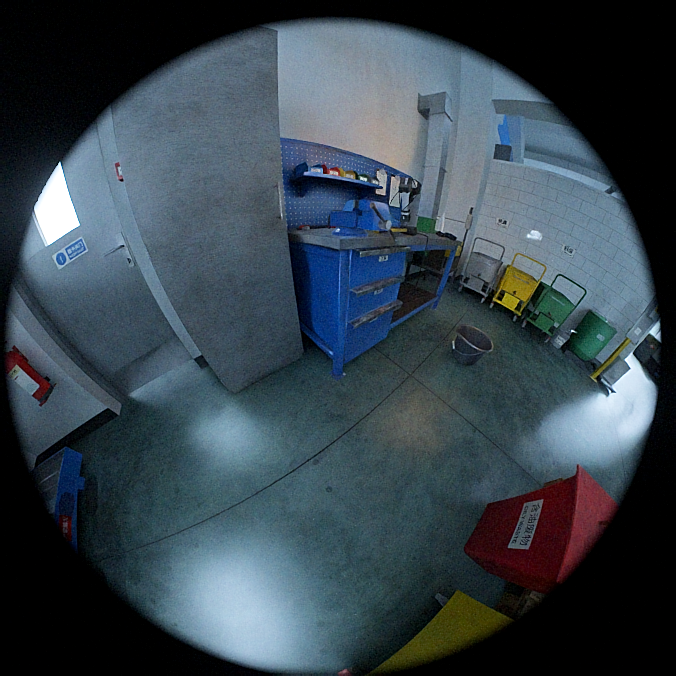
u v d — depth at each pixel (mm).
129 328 738
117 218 386
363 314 897
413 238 760
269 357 998
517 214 1391
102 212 300
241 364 886
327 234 614
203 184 338
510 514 298
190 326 592
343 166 880
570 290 1147
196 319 597
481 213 1867
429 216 1443
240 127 267
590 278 796
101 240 373
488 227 1903
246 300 713
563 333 1197
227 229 489
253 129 293
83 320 450
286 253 704
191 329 601
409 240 749
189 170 279
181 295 505
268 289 755
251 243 581
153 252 355
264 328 864
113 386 756
